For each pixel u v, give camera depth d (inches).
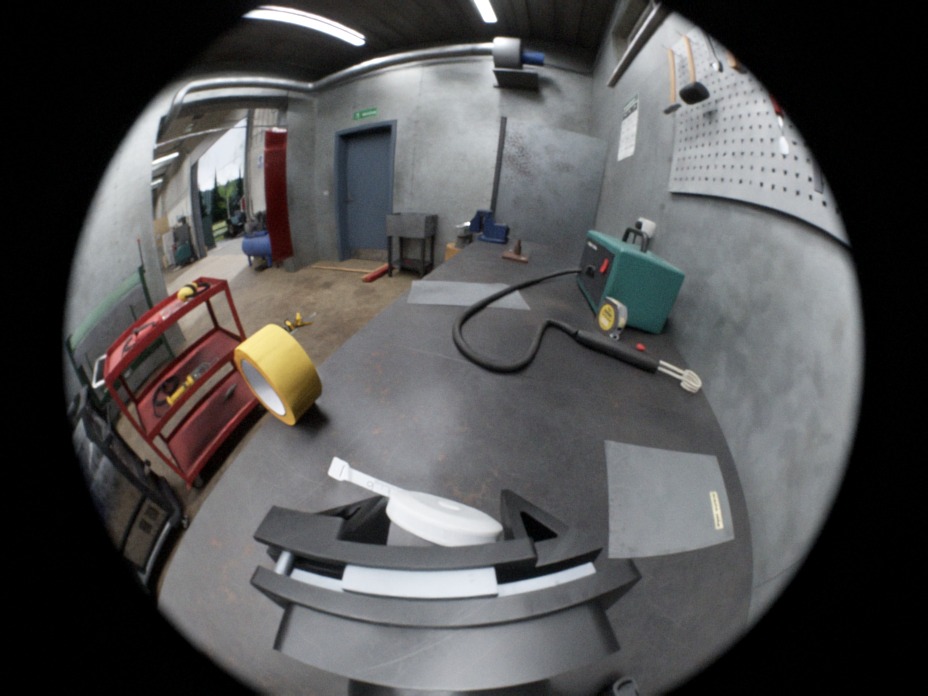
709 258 14.52
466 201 102.17
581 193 56.20
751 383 8.79
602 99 44.24
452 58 57.33
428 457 9.64
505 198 63.59
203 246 181.86
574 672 2.23
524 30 36.23
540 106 66.68
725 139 6.74
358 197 119.28
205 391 46.68
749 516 4.94
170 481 22.54
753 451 7.01
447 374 13.88
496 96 68.15
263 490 6.86
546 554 2.59
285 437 9.14
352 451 9.34
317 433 9.70
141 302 34.30
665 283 17.31
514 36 42.95
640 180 29.16
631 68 18.56
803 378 3.82
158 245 168.93
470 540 2.96
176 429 29.16
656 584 4.52
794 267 4.25
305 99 67.59
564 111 65.11
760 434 6.83
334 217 122.02
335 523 2.26
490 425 11.29
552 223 64.02
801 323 4.17
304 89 55.28
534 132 49.39
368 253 139.53
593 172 51.39
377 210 121.97
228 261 157.56
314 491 7.53
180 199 138.45
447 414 11.60
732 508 6.01
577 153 49.58
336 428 10.12
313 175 106.83
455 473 9.17
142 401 19.16
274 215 107.91
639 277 17.84
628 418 12.00
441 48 44.16
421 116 80.32
